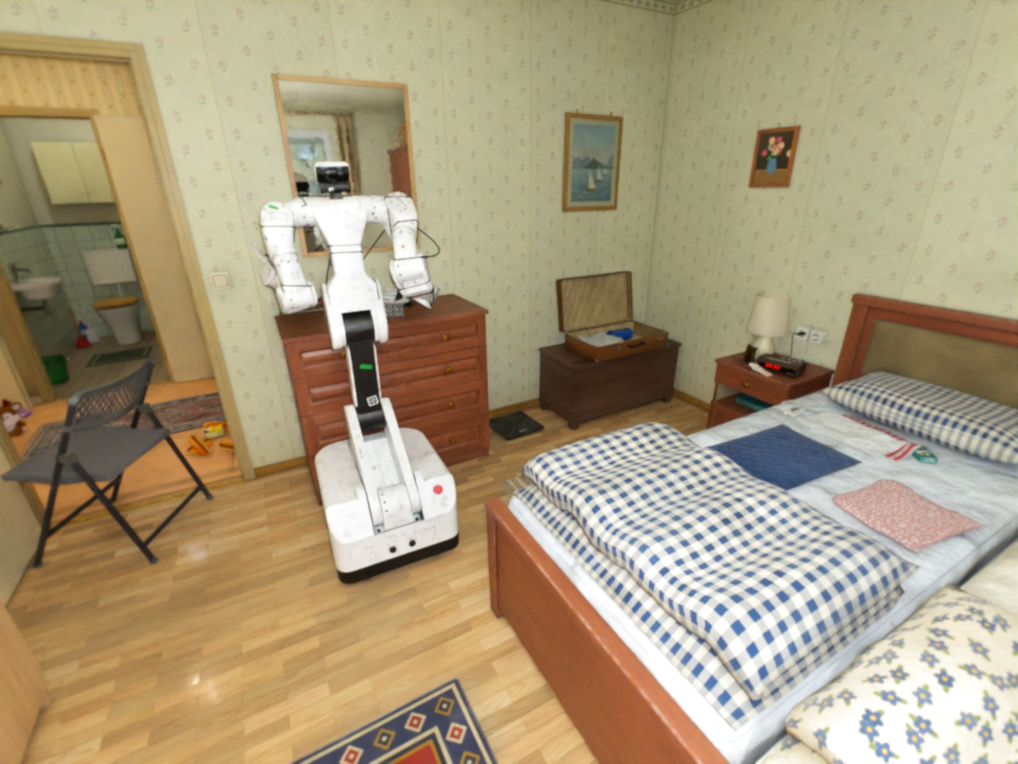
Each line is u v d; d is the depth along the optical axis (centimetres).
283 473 269.0
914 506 147.2
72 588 192.3
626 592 116.1
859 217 228.2
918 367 214.3
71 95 318.4
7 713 125.1
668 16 292.8
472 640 167.9
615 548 116.1
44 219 478.4
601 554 127.5
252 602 184.7
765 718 92.7
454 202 267.8
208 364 402.4
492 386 322.3
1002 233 185.6
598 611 119.5
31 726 133.4
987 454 167.8
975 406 183.2
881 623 112.3
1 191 415.2
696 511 121.8
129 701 149.0
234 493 251.8
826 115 231.9
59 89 314.8
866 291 231.8
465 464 274.9
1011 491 157.1
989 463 172.6
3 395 339.6
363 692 150.9
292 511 237.0
